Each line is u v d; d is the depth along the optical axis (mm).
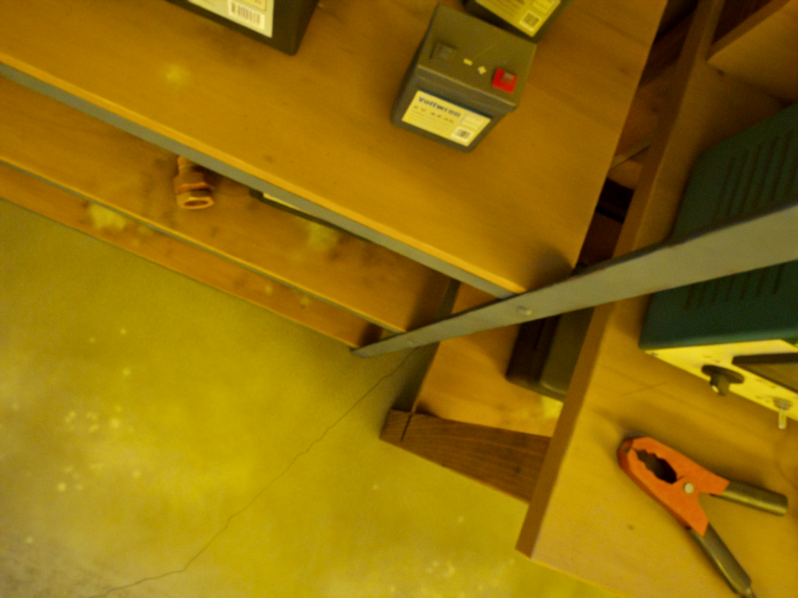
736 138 587
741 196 544
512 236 531
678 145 655
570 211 544
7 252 1353
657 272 381
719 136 666
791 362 455
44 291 1358
